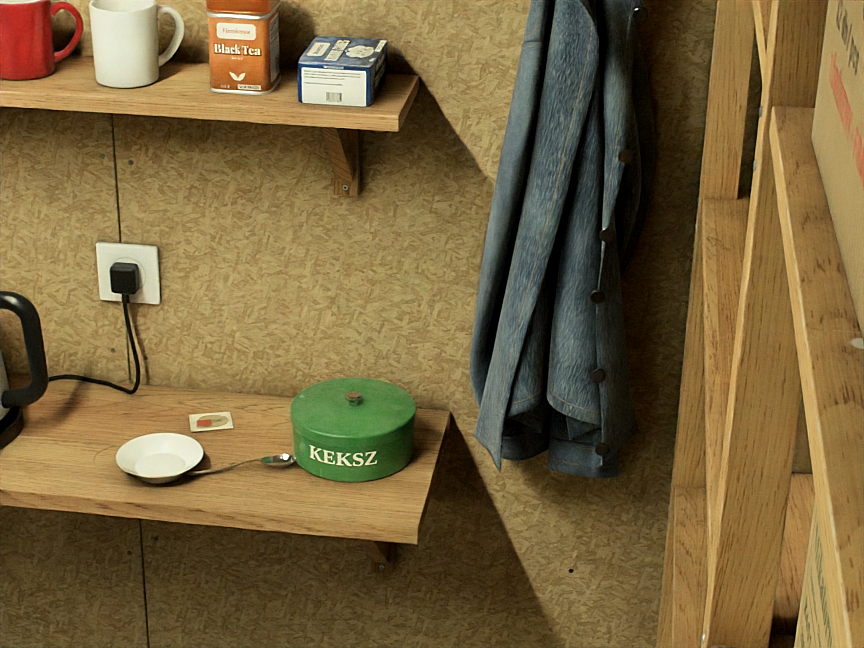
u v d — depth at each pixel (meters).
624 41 1.874
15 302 2.049
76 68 2.029
